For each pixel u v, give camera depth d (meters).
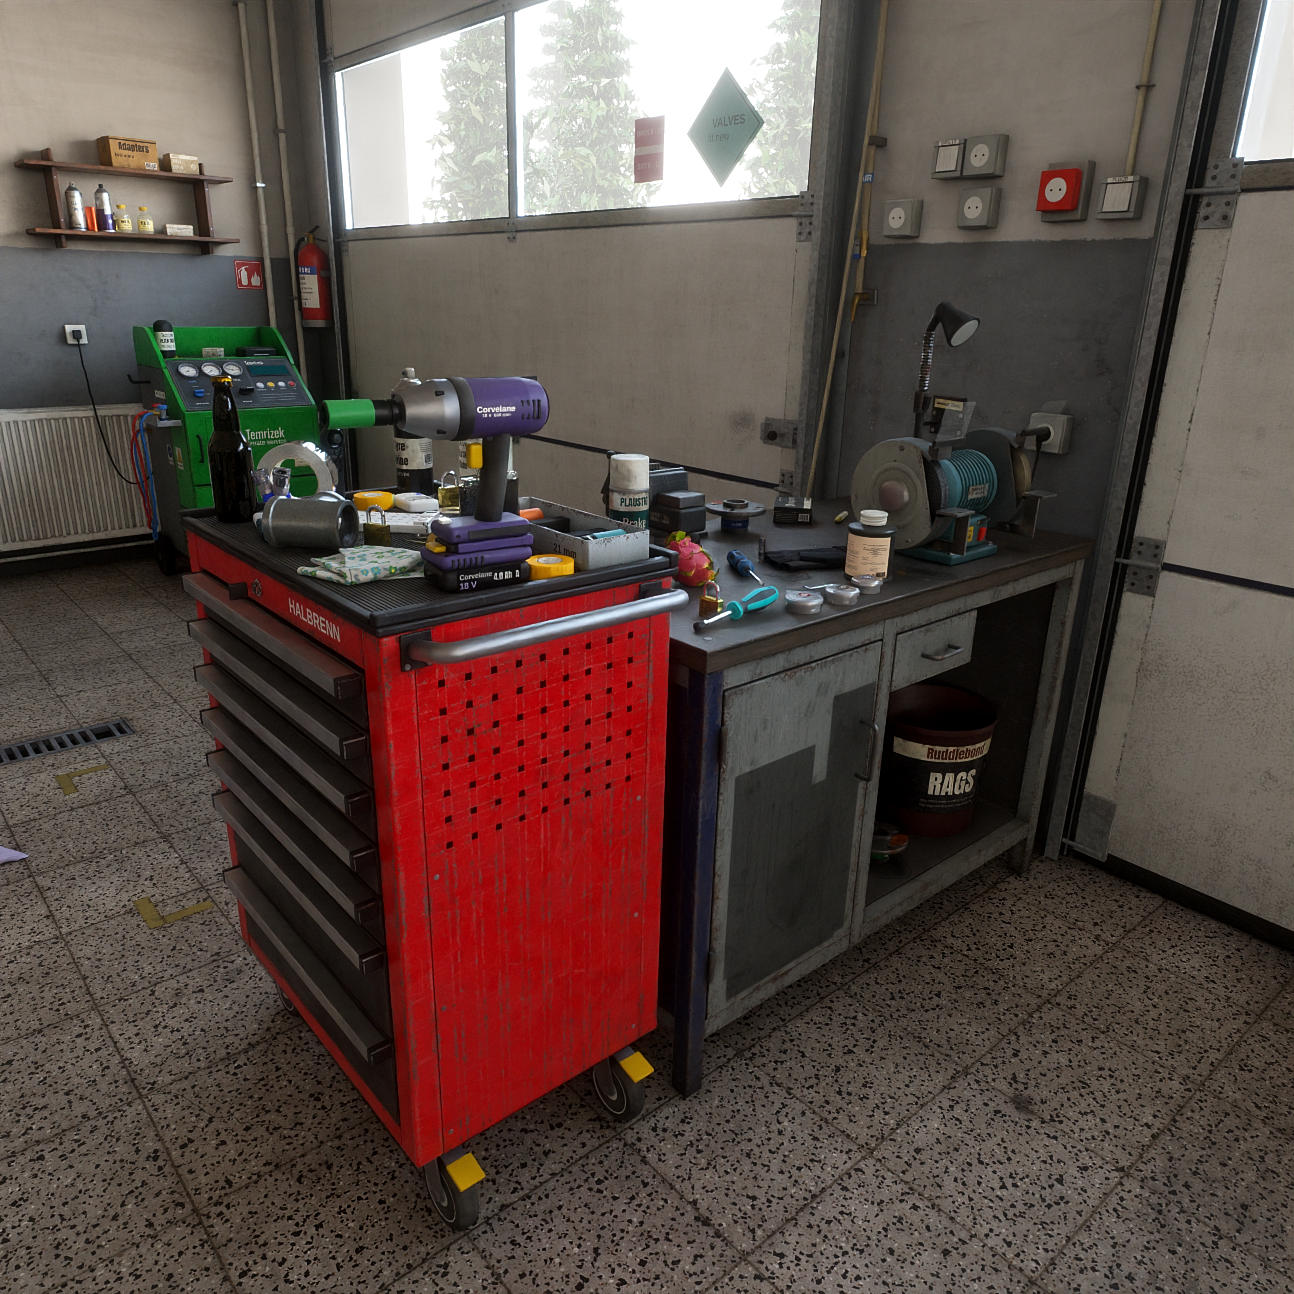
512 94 3.653
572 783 1.402
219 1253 1.459
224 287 5.077
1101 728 2.415
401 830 1.228
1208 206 2.006
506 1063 1.470
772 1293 1.420
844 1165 1.633
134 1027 1.899
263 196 5.014
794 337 2.883
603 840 1.477
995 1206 1.566
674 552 1.404
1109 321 2.263
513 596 1.236
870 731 1.827
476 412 1.194
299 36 4.918
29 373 4.626
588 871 1.473
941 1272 1.457
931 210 2.540
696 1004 1.701
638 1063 1.651
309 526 1.397
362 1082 1.521
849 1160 1.643
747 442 3.110
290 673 1.380
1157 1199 1.585
